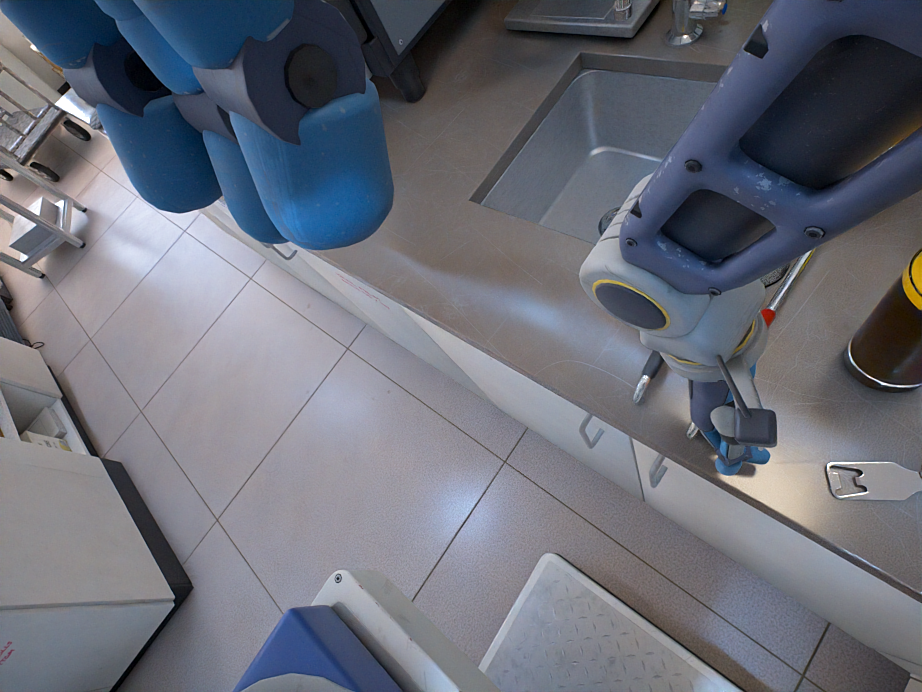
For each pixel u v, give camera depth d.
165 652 1.591
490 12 0.904
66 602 1.269
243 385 2.014
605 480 1.301
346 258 0.753
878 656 0.958
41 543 1.395
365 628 0.272
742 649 1.041
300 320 2.056
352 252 0.753
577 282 0.572
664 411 0.469
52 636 1.259
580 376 0.519
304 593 1.493
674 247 0.209
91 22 0.055
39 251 3.100
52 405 2.291
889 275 0.446
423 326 0.896
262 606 1.529
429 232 0.707
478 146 0.749
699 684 0.908
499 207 0.770
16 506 1.462
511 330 0.578
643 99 0.756
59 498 1.622
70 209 3.271
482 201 0.735
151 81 0.061
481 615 1.271
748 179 0.146
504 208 0.780
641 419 0.474
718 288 0.206
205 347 2.224
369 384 1.759
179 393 2.150
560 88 0.758
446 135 0.792
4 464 1.597
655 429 0.465
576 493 1.315
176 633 1.607
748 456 0.389
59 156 4.168
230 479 1.814
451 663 0.263
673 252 0.208
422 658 0.254
